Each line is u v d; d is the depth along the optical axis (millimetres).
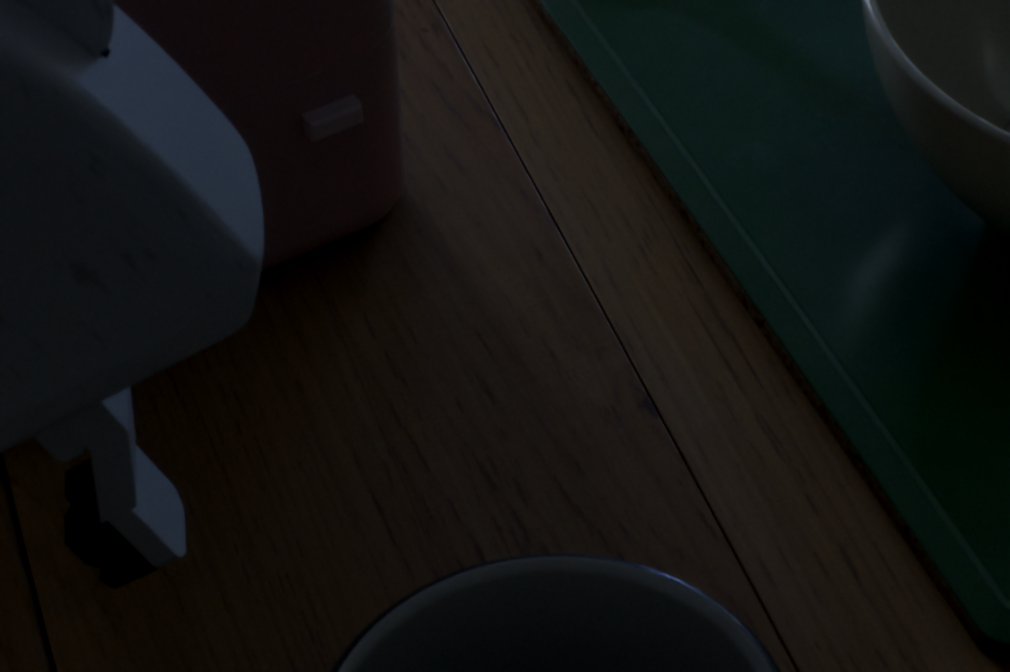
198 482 525
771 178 586
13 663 488
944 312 549
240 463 529
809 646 485
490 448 530
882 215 575
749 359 548
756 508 514
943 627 487
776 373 544
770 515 512
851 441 520
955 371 534
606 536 509
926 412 525
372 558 507
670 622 373
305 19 524
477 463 527
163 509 393
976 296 552
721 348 551
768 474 521
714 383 543
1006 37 592
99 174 321
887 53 516
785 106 607
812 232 571
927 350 539
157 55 343
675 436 531
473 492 520
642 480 521
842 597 494
